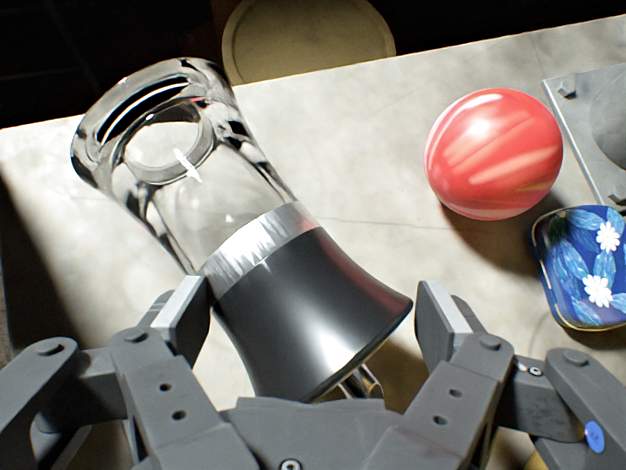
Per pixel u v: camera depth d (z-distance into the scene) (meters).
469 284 0.217
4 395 0.089
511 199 0.184
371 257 0.216
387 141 0.235
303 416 0.086
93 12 1.200
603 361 0.212
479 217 0.199
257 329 0.144
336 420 0.085
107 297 0.199
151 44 1.188
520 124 0.175
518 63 0.257
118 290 0.201
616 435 0.082
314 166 0.227
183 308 0.127
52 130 0.219
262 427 0.083
